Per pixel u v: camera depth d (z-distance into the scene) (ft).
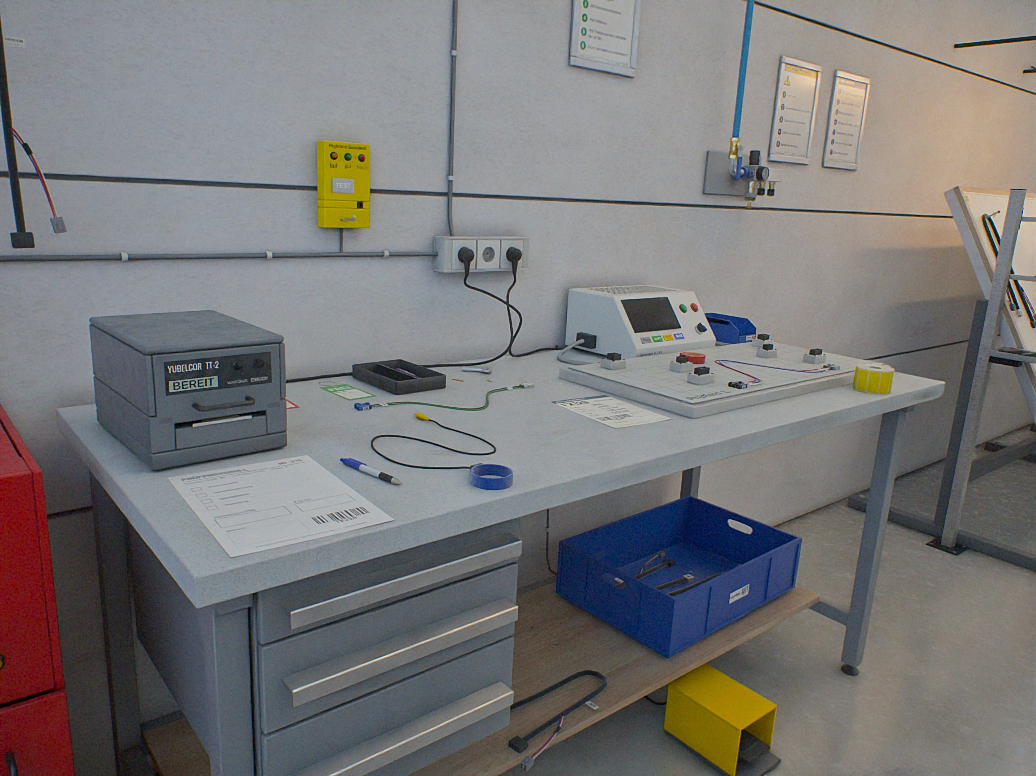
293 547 3.052
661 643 6.371
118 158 4.700
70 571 5.044
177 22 4.739
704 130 8.000
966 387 10.128
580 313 7.109
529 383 5.764
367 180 5.633
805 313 10.008
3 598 3.367
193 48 4.827
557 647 6.446
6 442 3.697
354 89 5.541
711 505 8.171
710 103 7.968
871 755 6.323
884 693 7.146
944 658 7.757
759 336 7.372
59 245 4.605
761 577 7.115
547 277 7.085
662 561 7.911
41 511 3.386
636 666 6.238
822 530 10.698
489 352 6.849
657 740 6.375
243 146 5.145
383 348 6.159
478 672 4.031
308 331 5.725
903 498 12.046
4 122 4.162
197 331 4.022
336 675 3.327
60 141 4.494
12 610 3.400
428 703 3.855
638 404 5.437
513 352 7.025
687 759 6.175
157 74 4.733
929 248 11.838
